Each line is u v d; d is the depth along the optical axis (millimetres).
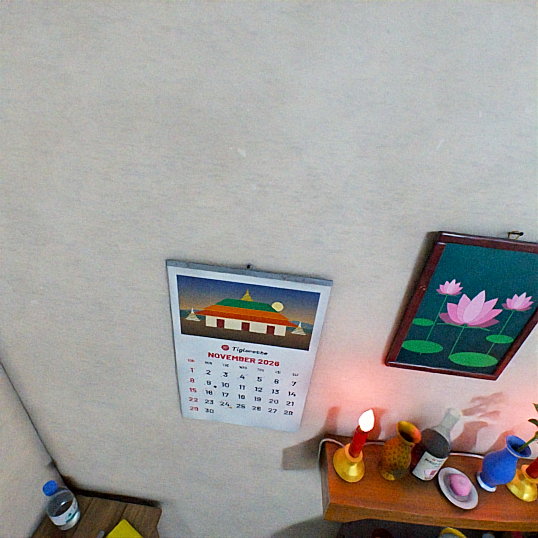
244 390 635
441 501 588
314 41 342
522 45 324
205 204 451
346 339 557
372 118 375
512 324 493
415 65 344
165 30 349
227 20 339
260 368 598
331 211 439
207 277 501
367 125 380
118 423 759
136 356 630
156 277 525
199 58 360
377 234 450
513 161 384
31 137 424
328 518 615
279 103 376
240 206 447
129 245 498
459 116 365
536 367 550
